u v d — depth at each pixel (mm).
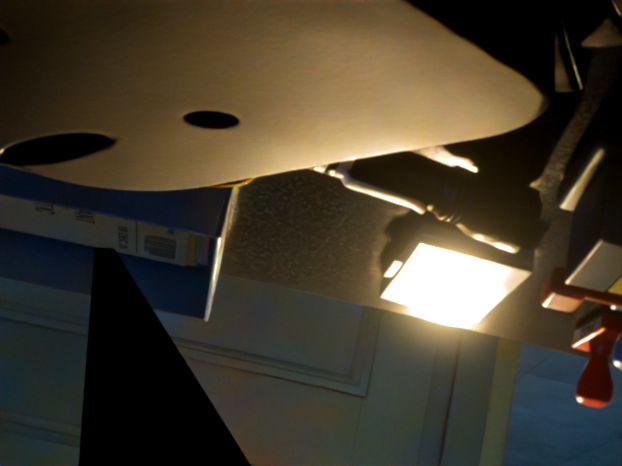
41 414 1766
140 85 72
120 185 98
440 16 58
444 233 656
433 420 1853
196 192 623
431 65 65
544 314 763
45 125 82
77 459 1766
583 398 737
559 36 406
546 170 559
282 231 720
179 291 782
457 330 1879
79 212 711
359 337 1825
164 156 88
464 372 1856
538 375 4087
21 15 61
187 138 83
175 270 784
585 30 415
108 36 64
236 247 766
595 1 395
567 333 790
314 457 1788
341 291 809
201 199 623
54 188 619
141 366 75
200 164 90
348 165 552
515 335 820
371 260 737
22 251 780
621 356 646
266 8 59
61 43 65
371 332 1819
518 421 4785
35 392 1770
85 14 61
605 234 490
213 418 71
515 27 63
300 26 61
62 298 1803
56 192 619
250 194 672
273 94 72
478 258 656
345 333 1829
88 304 1805
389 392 1812
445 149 562
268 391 1798
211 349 1799
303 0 57
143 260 784
